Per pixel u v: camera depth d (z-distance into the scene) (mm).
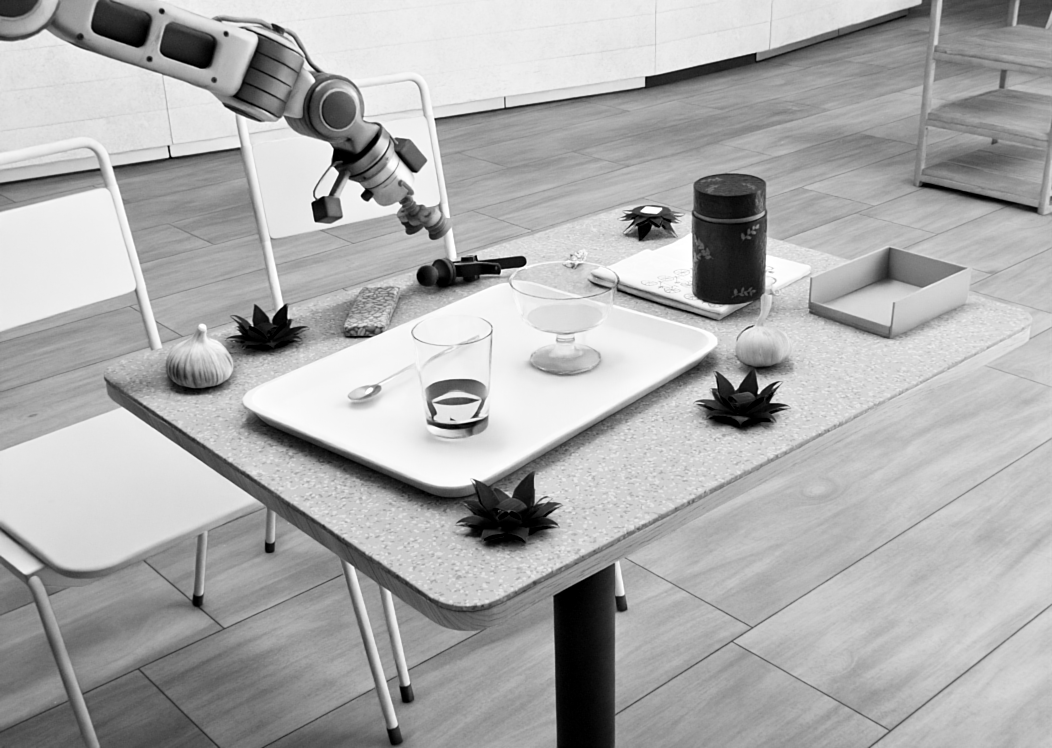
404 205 1439
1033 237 3871
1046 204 4043
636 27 5608
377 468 1092
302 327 1369
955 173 4275
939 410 2837
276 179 2074
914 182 4371
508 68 5376
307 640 2124
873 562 2297
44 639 2143
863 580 2246
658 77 5874
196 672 2054
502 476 1080
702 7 5817
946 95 5590
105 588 2276
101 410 2931
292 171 2087
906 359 1288
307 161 2098
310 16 4883
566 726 1537
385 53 5085
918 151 4322
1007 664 2027
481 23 5240
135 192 4516
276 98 1282
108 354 3222
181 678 2041
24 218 1764
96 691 2016
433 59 5195
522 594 944
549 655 2073
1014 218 4038
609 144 4966
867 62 6264
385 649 2097
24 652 2112
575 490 1065
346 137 1346
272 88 1275
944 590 2214
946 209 4137
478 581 947
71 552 1516
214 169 4766
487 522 1010
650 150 4873
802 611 2167
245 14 4761
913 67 6134
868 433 2746
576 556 975
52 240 1794
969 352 1300
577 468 1099
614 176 4565
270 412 1161
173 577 2303
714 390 1162
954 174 4265
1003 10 7530
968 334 1342
